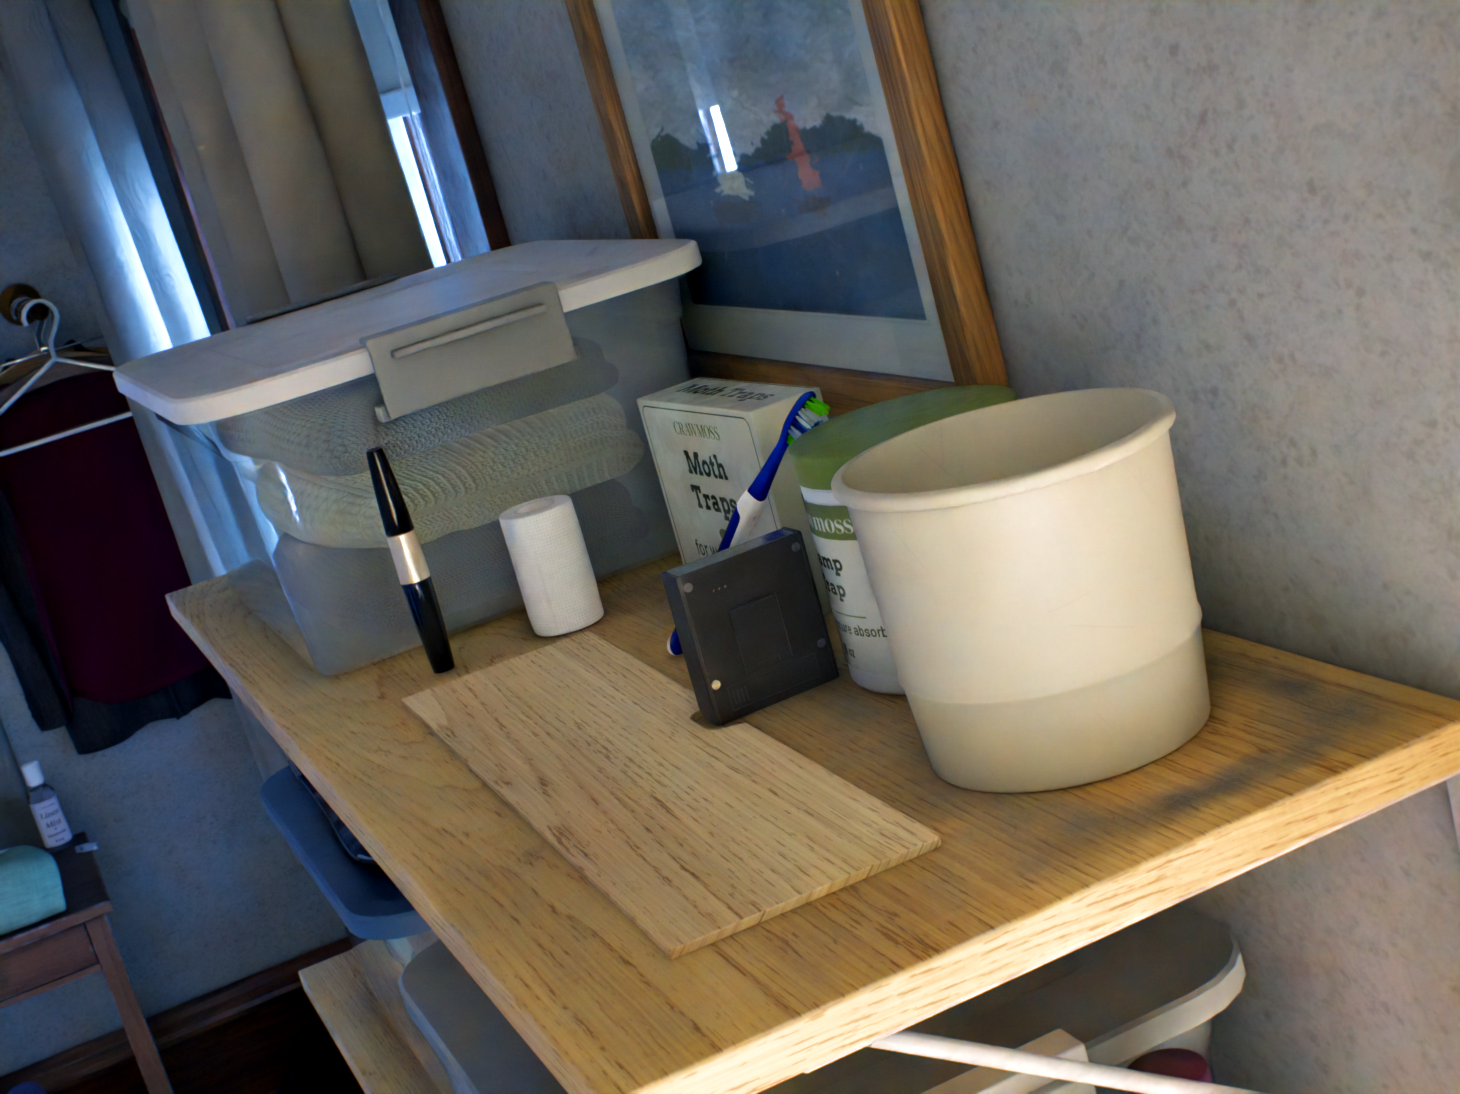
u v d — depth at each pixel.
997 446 0.907
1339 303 0.796
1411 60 0.716
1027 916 0.725
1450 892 0.861
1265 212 0.818
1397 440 0.792
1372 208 0.760
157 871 4.249
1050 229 0.970
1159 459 0.807
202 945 4.305
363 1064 1.542
